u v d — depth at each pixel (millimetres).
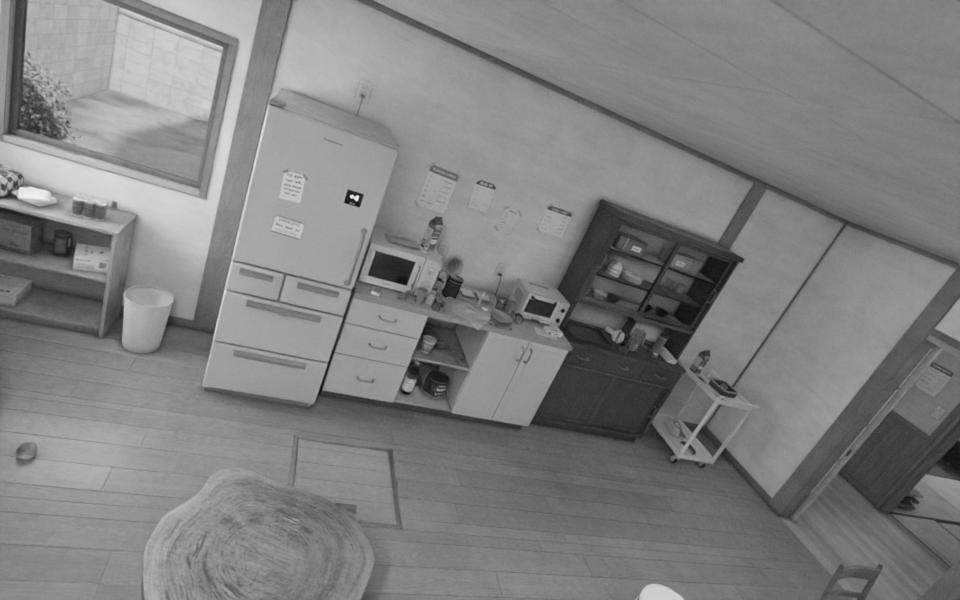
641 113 2801
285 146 2687
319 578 2047
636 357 4335
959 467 8145
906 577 4599
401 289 3551
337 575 2087
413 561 2785
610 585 3175
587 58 1608
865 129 956
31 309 3229
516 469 3821
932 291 4026
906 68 584
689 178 4188
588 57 1578
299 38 3134
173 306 3708
